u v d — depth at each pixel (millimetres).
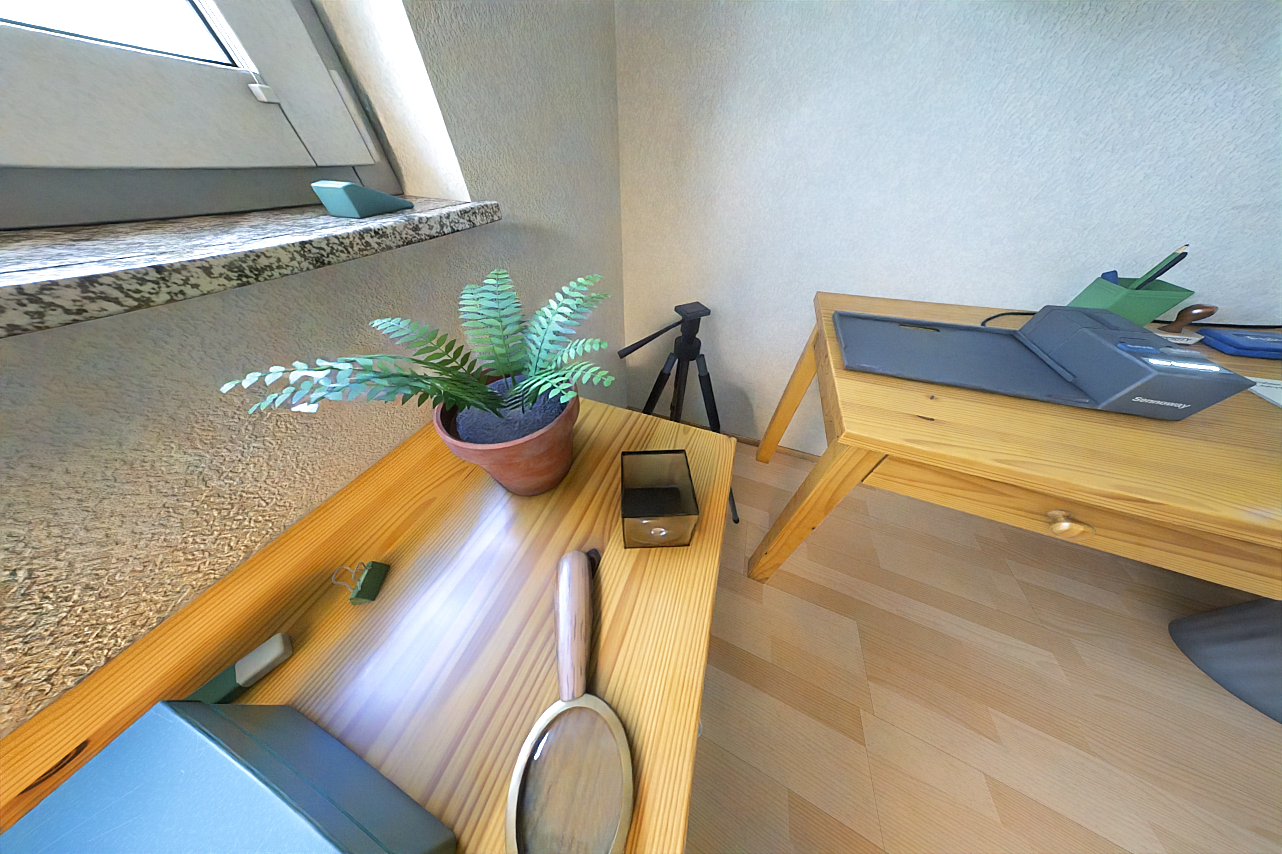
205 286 247
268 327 302
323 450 365
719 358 1153
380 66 393
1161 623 923
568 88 607
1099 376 497
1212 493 390
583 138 685
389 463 418
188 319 263
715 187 820
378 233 337
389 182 475
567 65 592
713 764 700
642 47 712
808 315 942
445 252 442
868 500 1177
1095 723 774
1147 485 396
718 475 399
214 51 345
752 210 823
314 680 259
